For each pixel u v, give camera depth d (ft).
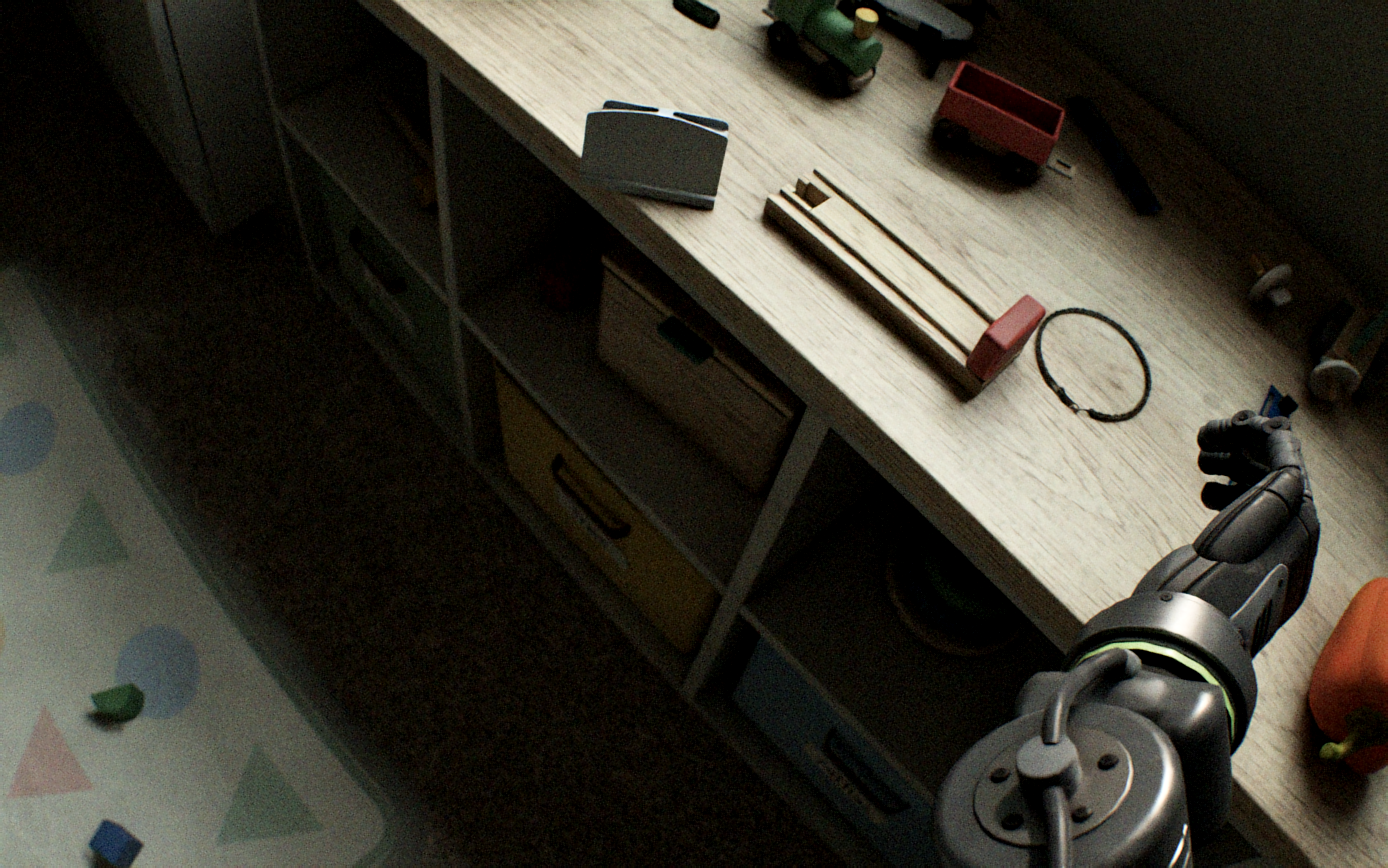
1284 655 1.350
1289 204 1.914
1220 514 0.961
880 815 2.620
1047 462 1.468
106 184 4.045
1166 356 1.620
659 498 2.409
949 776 0.794
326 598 3.254
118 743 2.830
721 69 1.825
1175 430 1.539
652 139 1.544
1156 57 1.977
